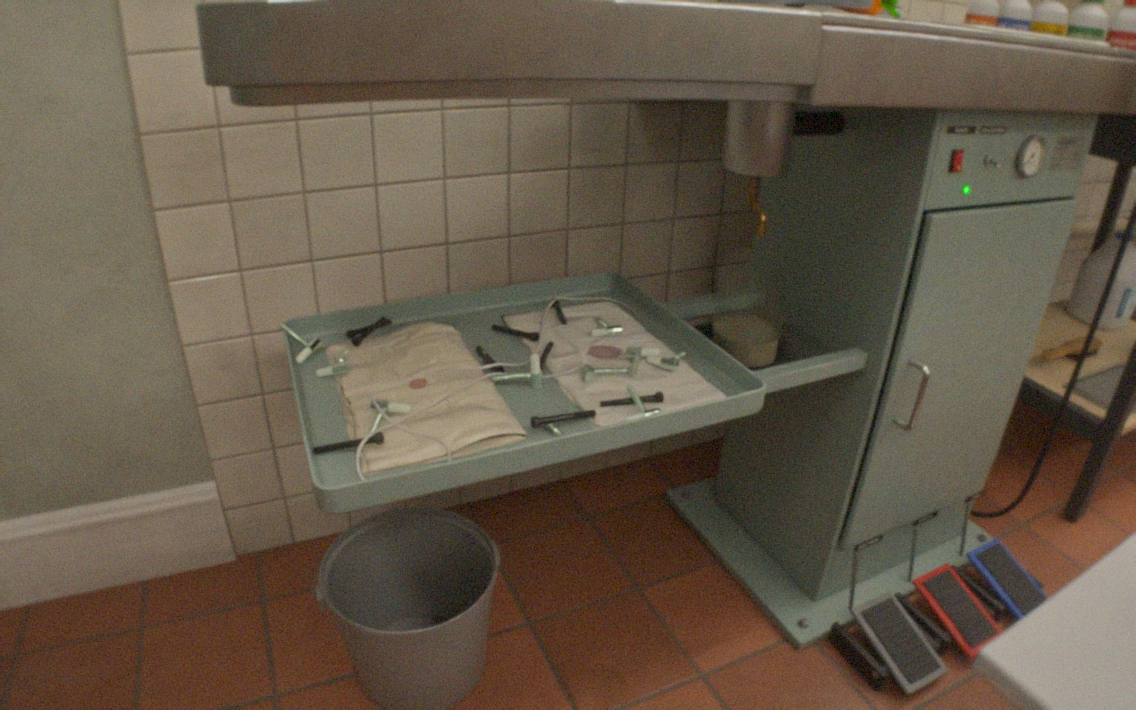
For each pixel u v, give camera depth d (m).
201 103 0.937
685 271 1.416
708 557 1.313
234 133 0.973
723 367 0.909
